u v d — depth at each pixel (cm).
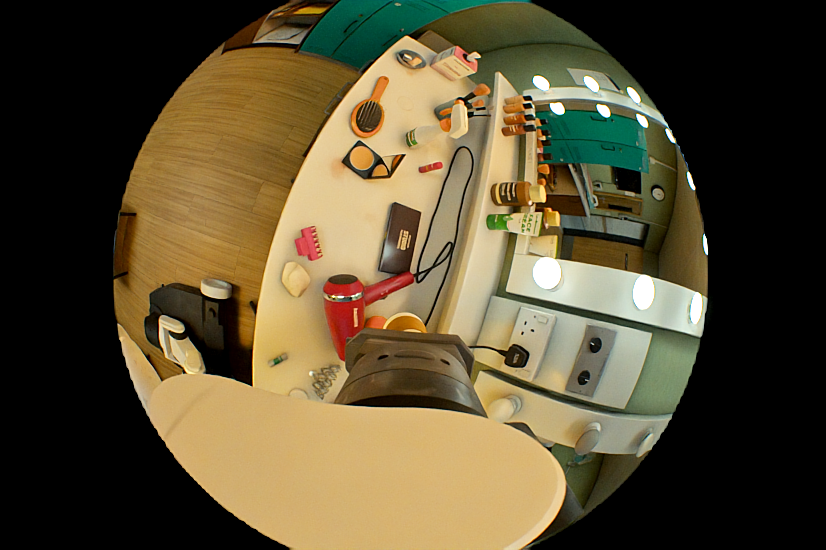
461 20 53.2
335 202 46.3
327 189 44.6
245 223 91.9
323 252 46.5
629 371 22.7
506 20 34.6
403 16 42.4
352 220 49.4
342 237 48.6
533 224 44.4
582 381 31.0
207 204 73.6
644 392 16.3
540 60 50.5
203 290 67.7
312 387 47.8
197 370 37.3
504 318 53.0
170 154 36.6
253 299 100.0
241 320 95.8
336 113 41.3
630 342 25.1
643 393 16.5
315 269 45.9
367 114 44.0
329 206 45.6
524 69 60.3
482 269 54.1
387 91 47.3
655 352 18.0
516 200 47.9
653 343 19.7
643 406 14.0
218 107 52.9
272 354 41.3
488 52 84.4
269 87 73.1
